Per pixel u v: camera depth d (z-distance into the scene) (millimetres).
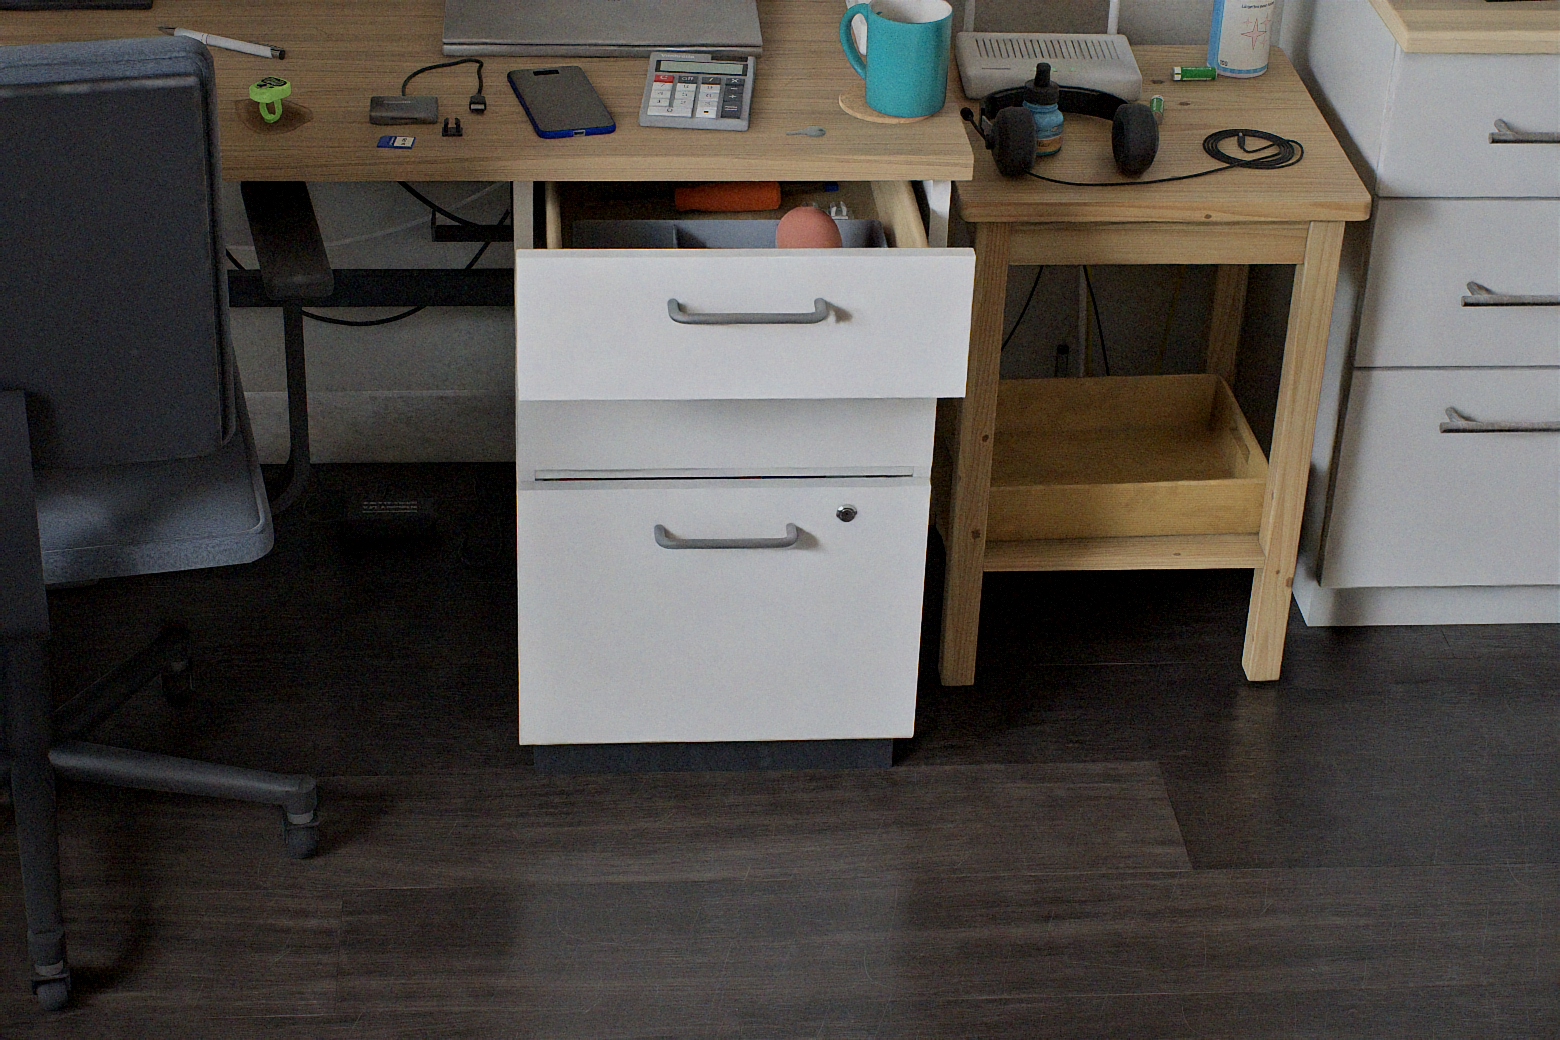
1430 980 2891
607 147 2713
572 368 2653
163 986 2819
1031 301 3654
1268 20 3254
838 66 2898
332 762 3138
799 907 2955
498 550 3516
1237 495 3243
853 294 2638
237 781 2929
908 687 3052
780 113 2794
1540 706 3308
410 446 3676
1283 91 3248
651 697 3033
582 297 2618
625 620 2984
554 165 2697
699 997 2832
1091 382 3428
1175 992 2862
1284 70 3300
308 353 3612
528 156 2691
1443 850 3072
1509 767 3204
